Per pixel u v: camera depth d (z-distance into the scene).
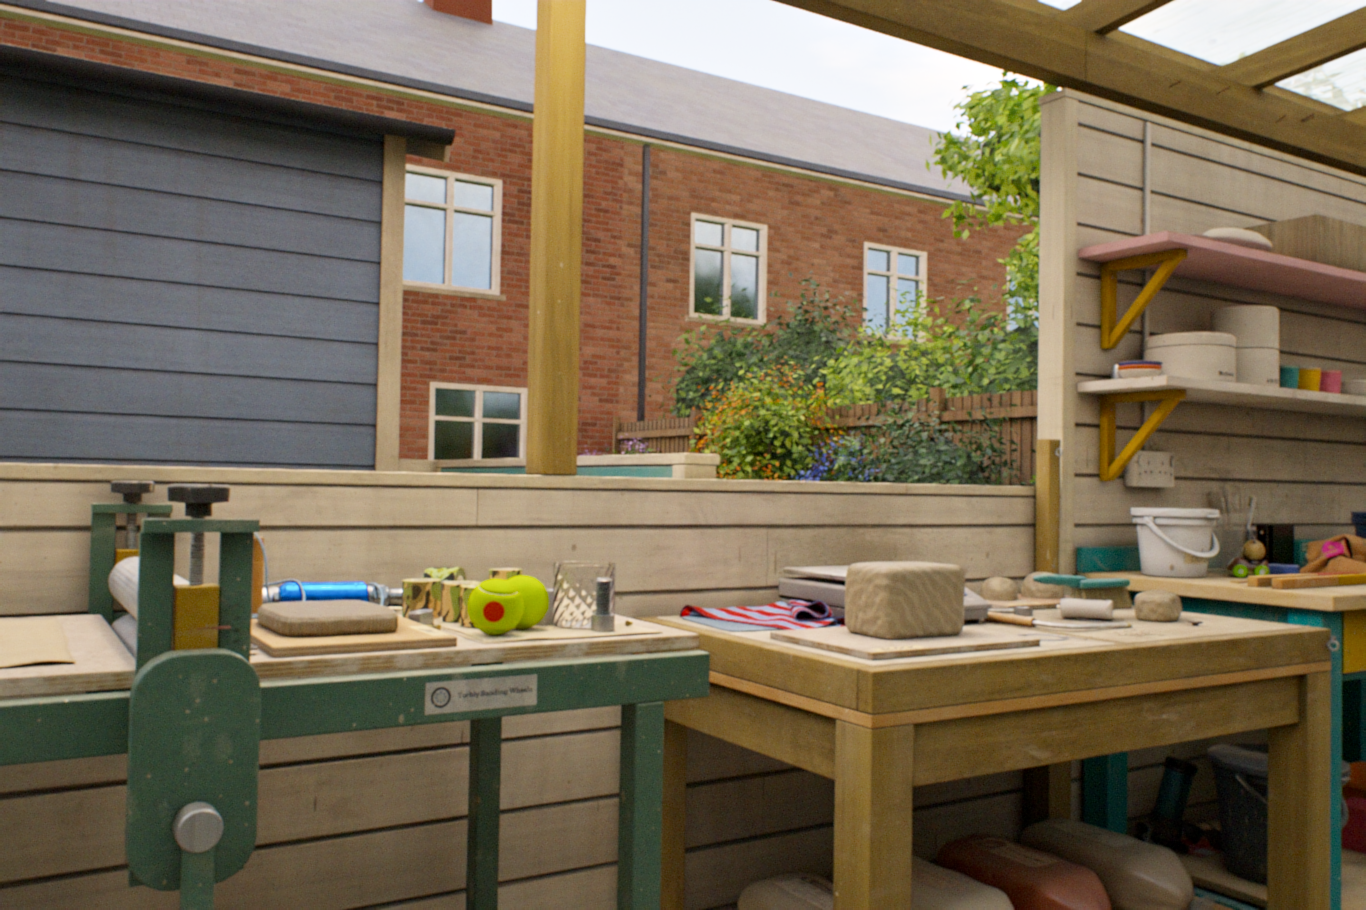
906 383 11.157
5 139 2.814
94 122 2.919
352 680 1.161
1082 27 2.753
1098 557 2.666
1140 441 2.615
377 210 3.306
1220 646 1.869
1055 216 2.670
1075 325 2.664
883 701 1.480
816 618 1.934
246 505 1.682
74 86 2.898
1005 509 2.533
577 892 1.961
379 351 3.293
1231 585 2.344
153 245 2.989
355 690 1.162
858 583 1.720
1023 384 9.665
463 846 1.853
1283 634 1.966
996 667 1.591
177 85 2.859
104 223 2.928
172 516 1.628
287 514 1.713
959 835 2.445
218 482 1.663
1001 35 2.549
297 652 1.171
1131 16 2.653
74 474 1.563
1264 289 3.031
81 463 2.895
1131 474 2.734
